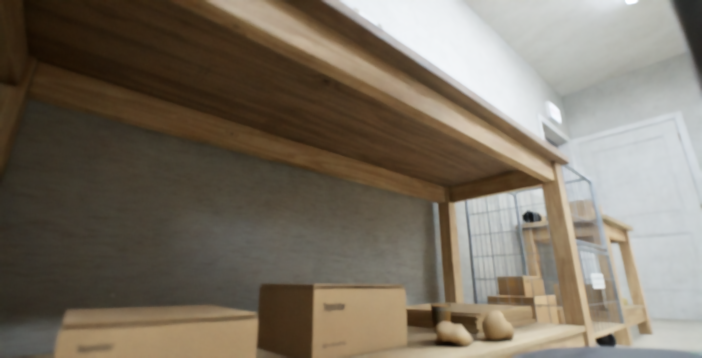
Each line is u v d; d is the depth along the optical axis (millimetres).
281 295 786
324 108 1025
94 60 801
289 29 619
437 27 2476
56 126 875
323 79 878
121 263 901
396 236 1656
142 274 927
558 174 1435
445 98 953
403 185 1620
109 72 848
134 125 937
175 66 824
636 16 3092
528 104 3461
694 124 3399
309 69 836
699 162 3316
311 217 1347
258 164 1244
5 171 792
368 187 1603
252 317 599
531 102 3542
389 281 1554
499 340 938
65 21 680
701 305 3112
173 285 971
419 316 1234
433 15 2478
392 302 851
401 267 1629
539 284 1812
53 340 781
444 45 2484
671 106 3566
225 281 1070
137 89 923
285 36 608
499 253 2318
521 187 1549
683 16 401
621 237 2473
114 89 894
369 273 1484
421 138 1235
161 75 860
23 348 746
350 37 725
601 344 1858
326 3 637
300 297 730
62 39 731
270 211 1233
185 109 1008
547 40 3408
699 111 3389
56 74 817
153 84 900
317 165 1297
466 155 1398
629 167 3744
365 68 742
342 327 727
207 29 702
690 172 3352
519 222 2392
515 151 1211
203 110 1038
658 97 3665
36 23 685
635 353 553
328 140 1257
